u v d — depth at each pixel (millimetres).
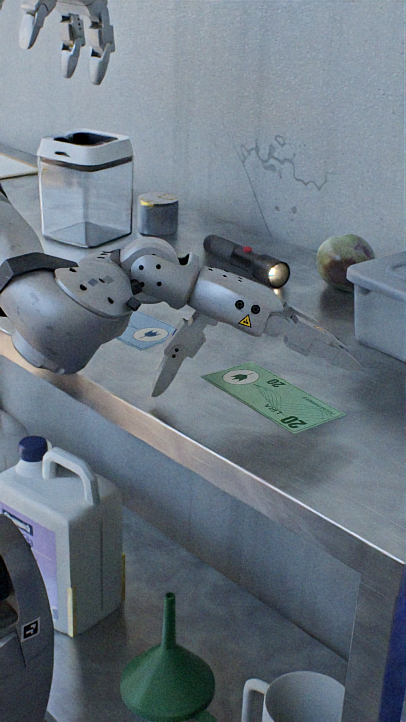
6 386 2158
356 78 1221
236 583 1710
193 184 1506
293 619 1616
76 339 715
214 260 1298
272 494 791
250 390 944
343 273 1171
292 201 1360
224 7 1356
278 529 1581
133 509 1899
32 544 1457
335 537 748
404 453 845
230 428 874
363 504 768
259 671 1433
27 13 1210
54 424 2042
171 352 886
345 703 841
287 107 1319
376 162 1233
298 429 876
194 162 1490
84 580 1450
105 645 1471
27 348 725
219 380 962
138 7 1489
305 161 1322
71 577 1435
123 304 758
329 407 918
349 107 1241
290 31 1279
